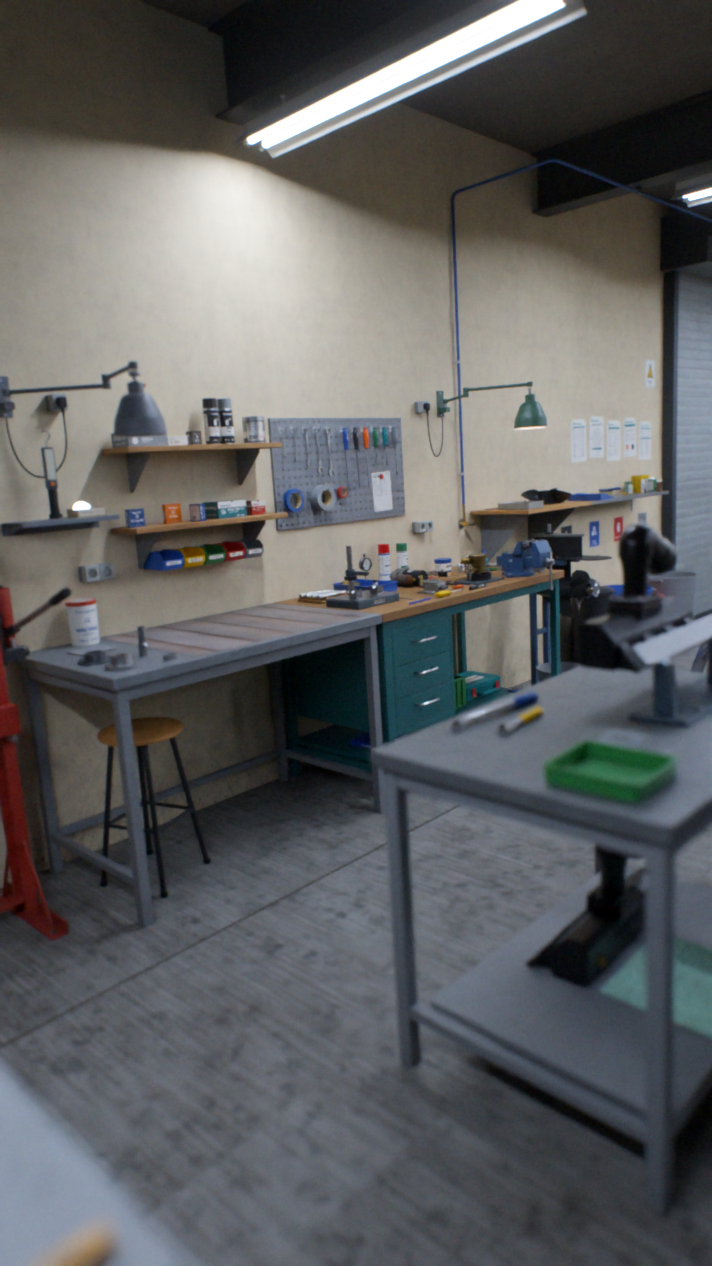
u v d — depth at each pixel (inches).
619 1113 69.94
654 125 193.42
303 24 132.95
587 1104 71.59
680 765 72.23
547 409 227.98
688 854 127.82
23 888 119.35
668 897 63.15
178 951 110.20
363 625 141.12
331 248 167.71
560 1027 79.61
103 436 136.40
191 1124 80.63
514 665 227.57
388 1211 69.95
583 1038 77.93
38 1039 94.46
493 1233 67.40
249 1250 67.26
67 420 131.85
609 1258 64.77
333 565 175.81
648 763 71.47
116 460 138.41
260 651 125.69
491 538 209.38
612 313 247.94
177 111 140.84
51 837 133.11
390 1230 68.21
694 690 92.57
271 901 121.48
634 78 173.46
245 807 156.43
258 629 136.69
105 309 134.76
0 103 120.75
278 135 142.59
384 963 104.61
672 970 64.89
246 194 152.12
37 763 131.34
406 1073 85.54
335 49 125.72
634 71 170.28
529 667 232.97
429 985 99.66
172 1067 88.57
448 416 198.33
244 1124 80.21
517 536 223.16
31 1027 96.63
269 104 142.05
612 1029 78.91
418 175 183.75
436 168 187.69
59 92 126.60
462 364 200.33
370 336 177.63
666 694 84.23
